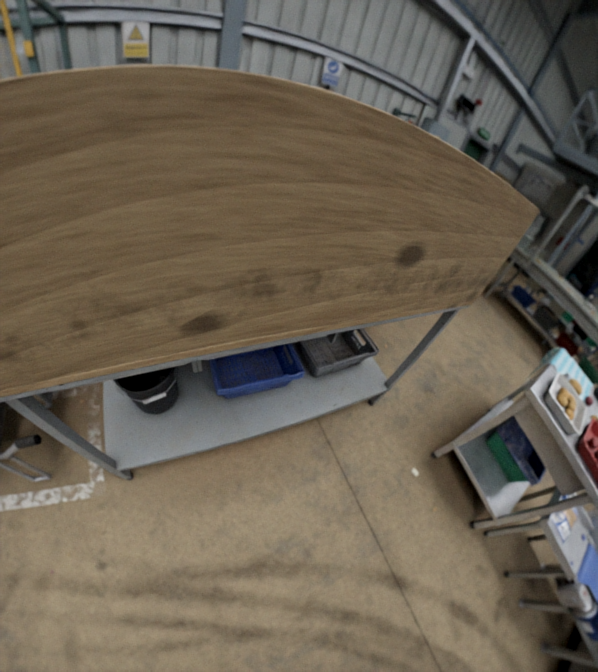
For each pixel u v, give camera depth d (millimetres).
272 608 765
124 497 943
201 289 361
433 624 728
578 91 2250
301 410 1177
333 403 1230
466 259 573
